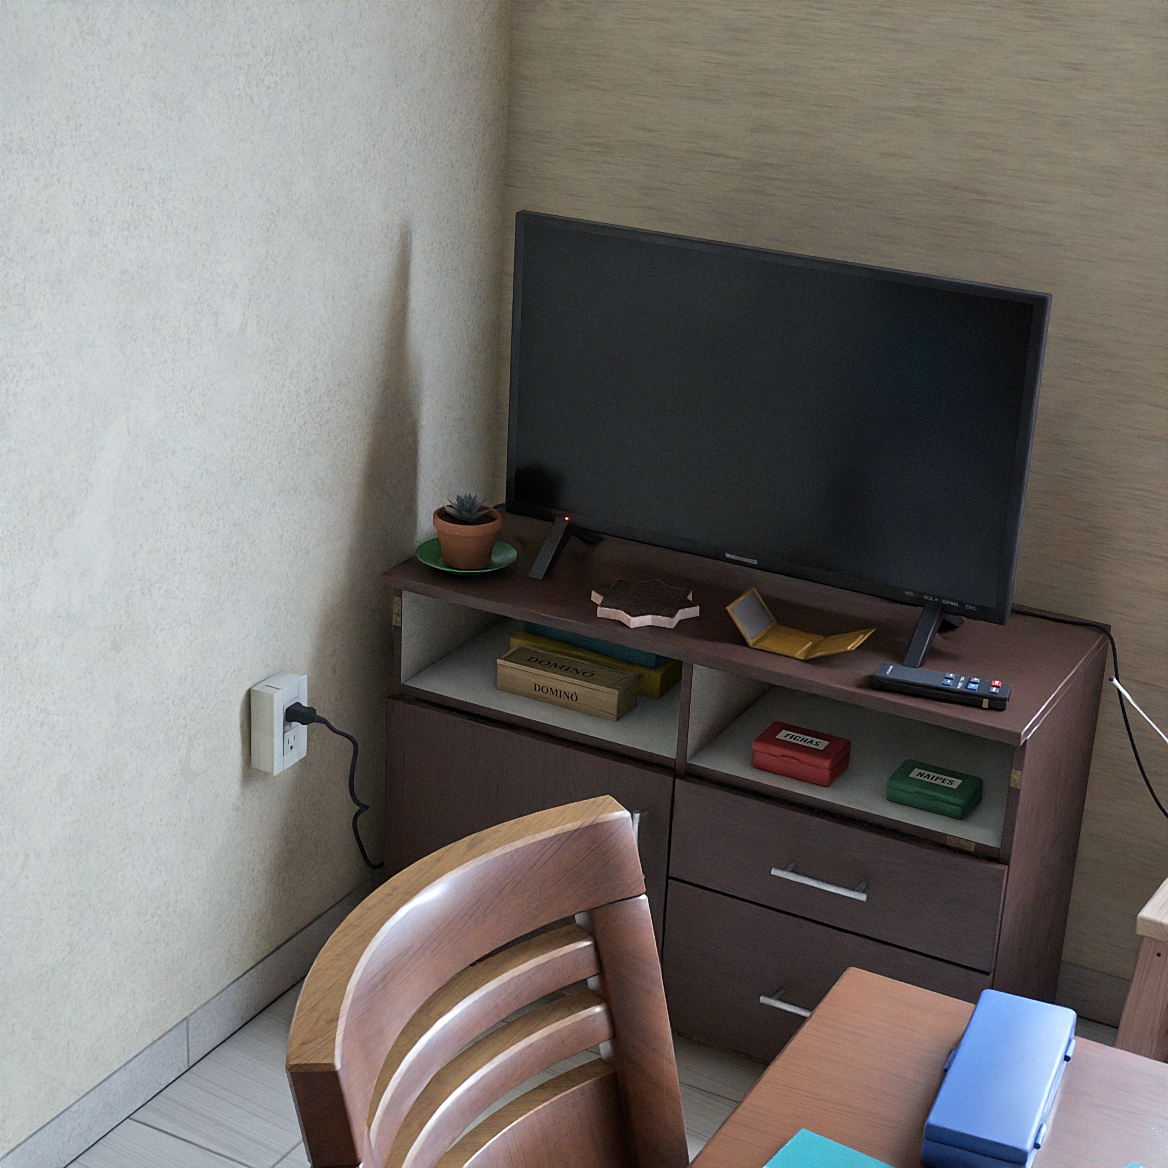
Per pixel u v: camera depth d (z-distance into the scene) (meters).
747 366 2.742
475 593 2.845
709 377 2.773
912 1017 1.704
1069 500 2.858
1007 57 2.715
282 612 2.838
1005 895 2.626
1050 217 2.752
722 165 2.948
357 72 2.723
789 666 2.667
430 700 2.964
